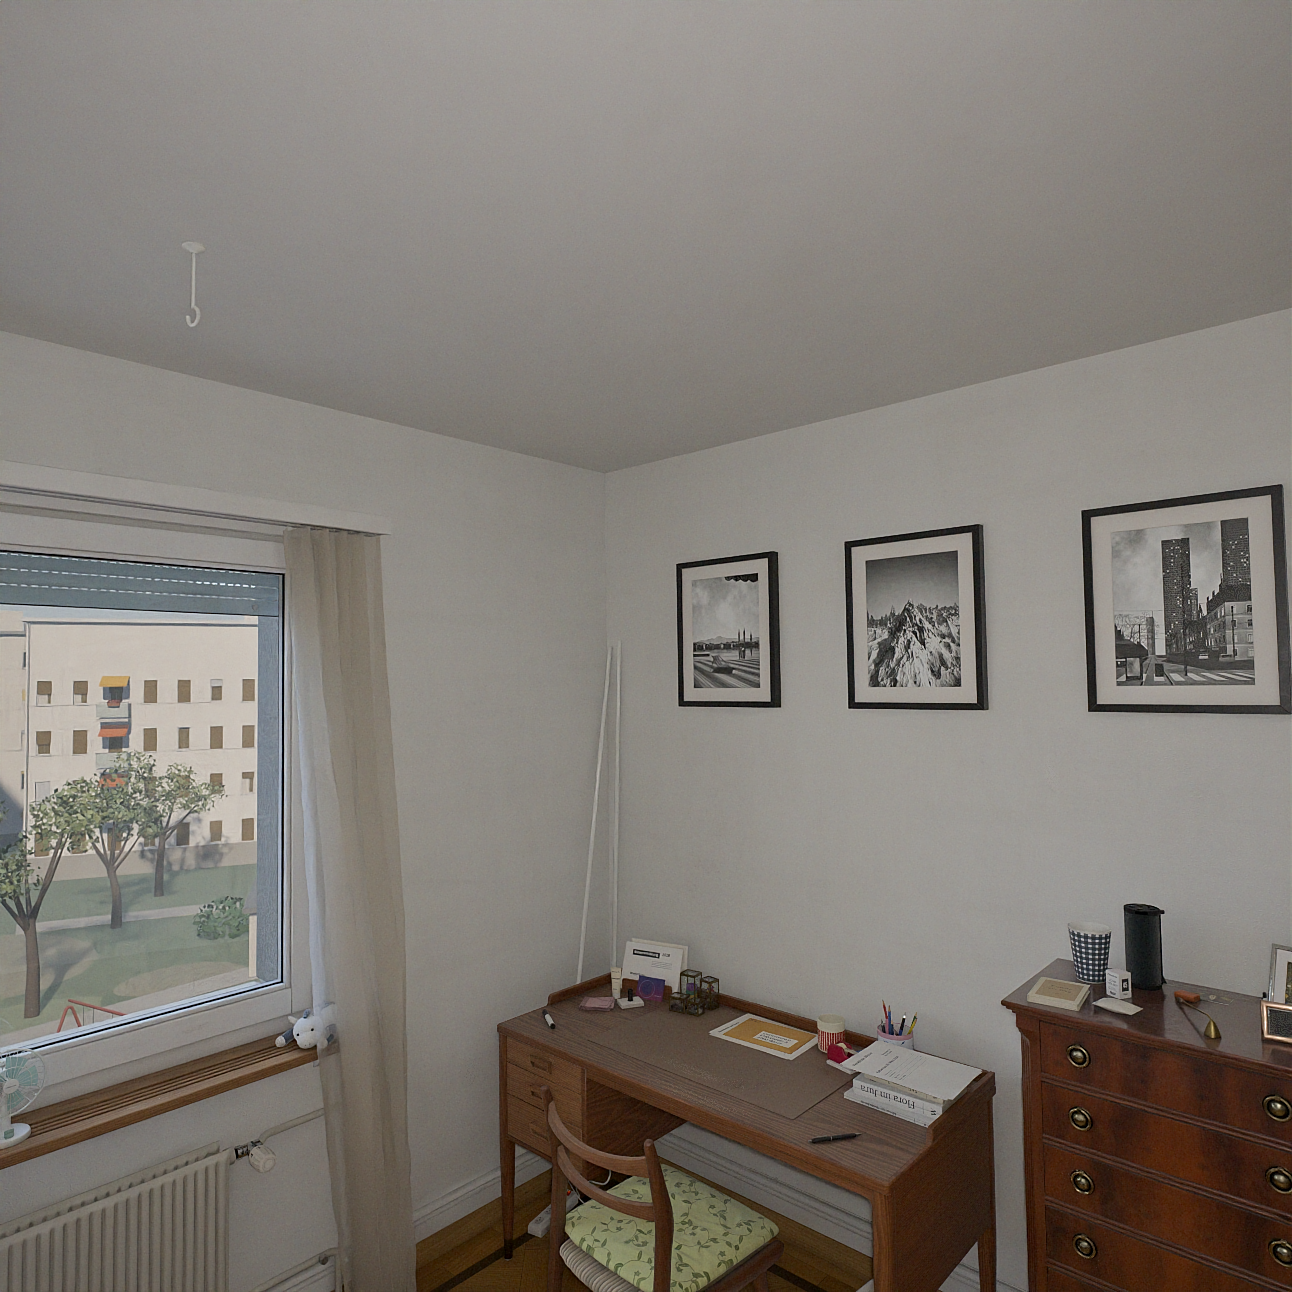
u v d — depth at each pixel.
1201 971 2.130
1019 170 1.469
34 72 1.205
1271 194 1.553
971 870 2.516
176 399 2.355
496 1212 3.012
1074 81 1.251
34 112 1.289
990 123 1.343
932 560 2.589
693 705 3.183
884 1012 2.555
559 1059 2.652
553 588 3.338
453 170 1.448
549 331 2.117
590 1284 2.081
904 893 2.653
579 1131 2.587
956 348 2.261
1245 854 2.075
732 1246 2.128
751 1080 2.421
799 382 2.504
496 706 3.115
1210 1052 1.726
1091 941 2.093
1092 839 2.301
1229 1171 1.722
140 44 1.155
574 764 3.384
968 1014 2.513
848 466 2.812
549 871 3.270
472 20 1.121
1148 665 2.199
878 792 2.718
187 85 1.235
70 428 2.169
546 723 3.286
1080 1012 1.924
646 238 1.678
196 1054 2.354
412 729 2.857
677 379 2.466
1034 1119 1.972
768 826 2.992
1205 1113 1.751
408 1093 2.797
